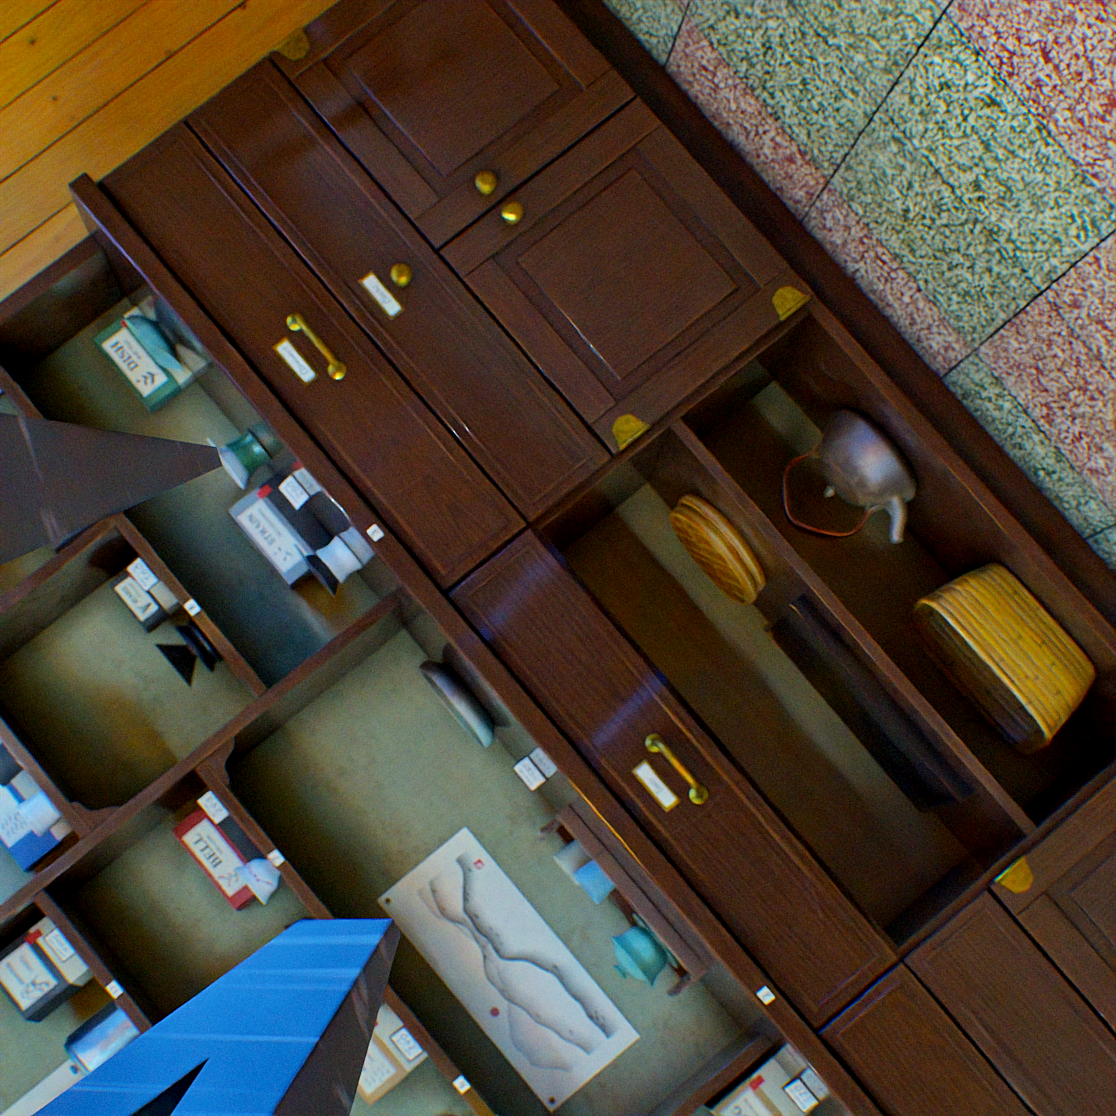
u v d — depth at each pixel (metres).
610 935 3.360
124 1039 3.162
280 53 3.202
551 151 3.188
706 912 2.976
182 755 3.389
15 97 3.583
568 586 3.074
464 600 3.065
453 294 3.143
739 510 3.142
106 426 3.480
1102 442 2.897
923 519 3.385
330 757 3.396
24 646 3.412
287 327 3.129
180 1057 0.175
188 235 3.149
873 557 3.477
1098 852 3.035
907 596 3.467
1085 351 2.755
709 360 3.138
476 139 3.189
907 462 3.262
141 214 3.150
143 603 3.345
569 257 3.161
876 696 3.140
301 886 3.132
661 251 3.167
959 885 3.128
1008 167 2.591
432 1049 3.096
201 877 3.356
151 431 3.481
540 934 3.355
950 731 3.076
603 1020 3.334
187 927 3.342
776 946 2.992
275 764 3.391
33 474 0.151
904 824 3.401
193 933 3.340
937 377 3.209
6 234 3.541
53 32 3.606
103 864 3.310
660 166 3.189
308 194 3.166
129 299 3.489
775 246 3.238
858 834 3.396
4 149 3.566
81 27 3.609
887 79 2.696
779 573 3.196
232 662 3.187
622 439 3.112
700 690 3.429
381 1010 3.230
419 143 3.185
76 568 3.258
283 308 3.134
